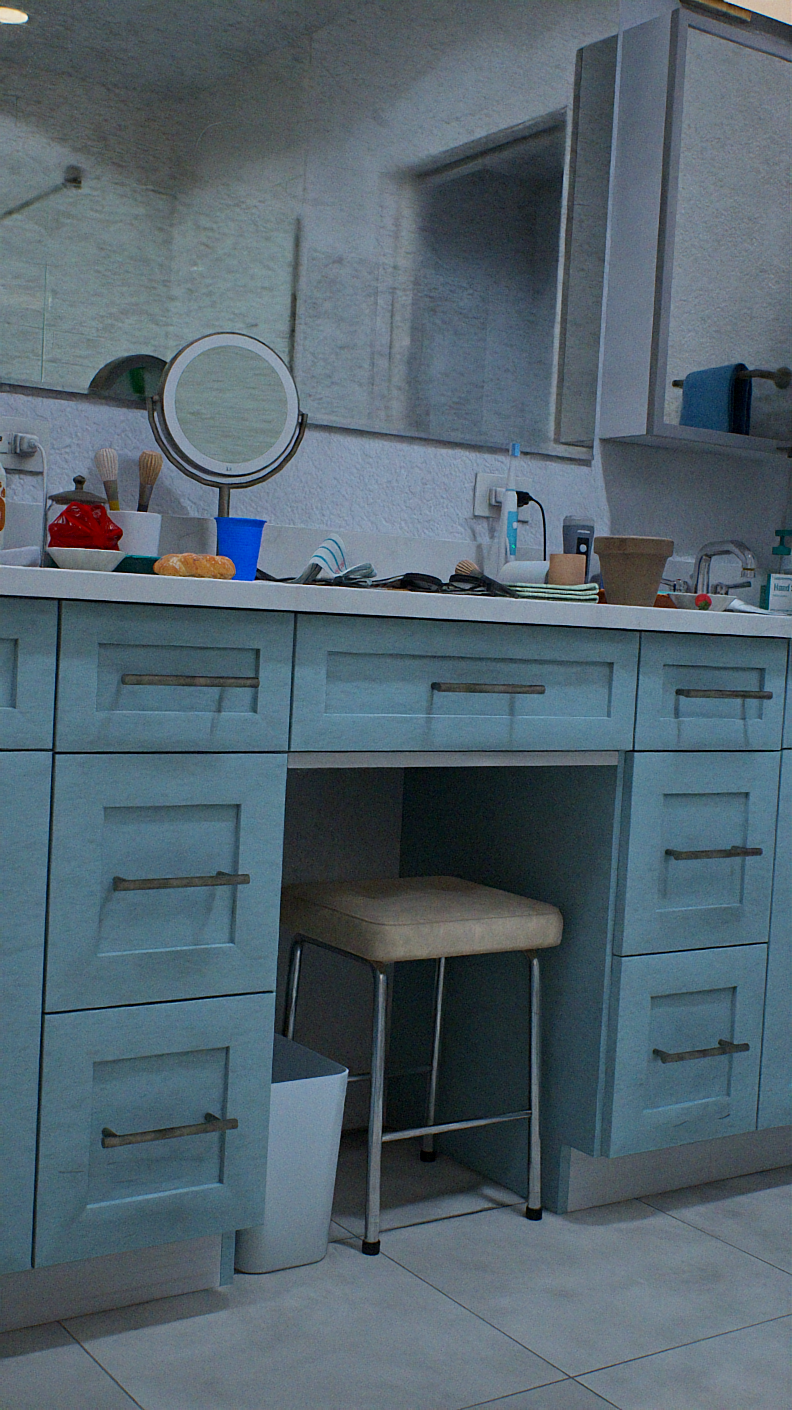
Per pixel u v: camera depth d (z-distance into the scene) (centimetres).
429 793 255.5
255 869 185.6
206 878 178.4
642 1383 178.0
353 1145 252.9
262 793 185.4
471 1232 219.4
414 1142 255.9
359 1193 232.0
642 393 270.0
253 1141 188.2
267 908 186.9
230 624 181.4
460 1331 188.6
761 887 233.1
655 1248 217.2
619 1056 219.9
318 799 252.9
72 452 225.9
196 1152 184.9
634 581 224.4
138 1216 180.5
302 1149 202.5
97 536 193.3
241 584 179.3
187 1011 182.0
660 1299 200.7
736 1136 247.1
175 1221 183.2
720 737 226.1
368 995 261.1
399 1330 188.0
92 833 173.9
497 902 221.5
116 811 176.0
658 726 219.3
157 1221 181.9
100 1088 177.5
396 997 262.5
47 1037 172.8
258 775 184.9
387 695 194.9
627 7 275.7
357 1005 260.1
